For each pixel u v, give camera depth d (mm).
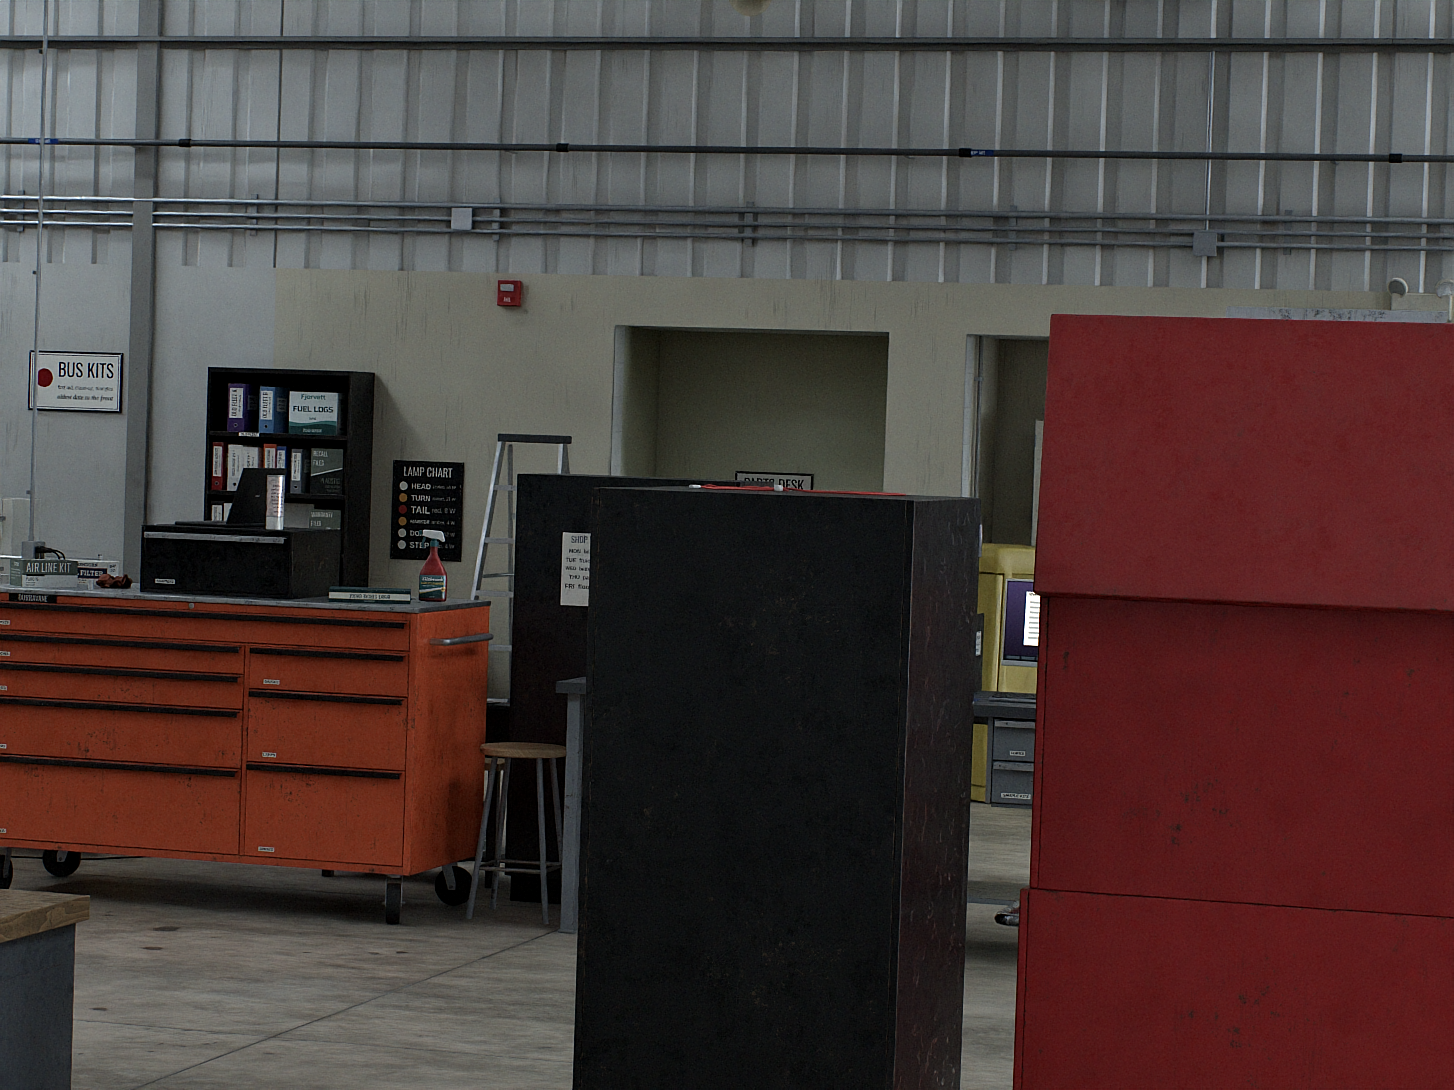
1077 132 20396
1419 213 19871
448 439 21496
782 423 21848
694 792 6509
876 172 20728
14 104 22276
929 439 20672
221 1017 11137
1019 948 6735
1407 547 6478
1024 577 18556
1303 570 6524
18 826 13691
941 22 20604
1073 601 6705
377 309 21606
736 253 20972
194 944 12650
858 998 6431
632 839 6544
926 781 6560
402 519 21574
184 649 13451
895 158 20712
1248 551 6556
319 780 13341
